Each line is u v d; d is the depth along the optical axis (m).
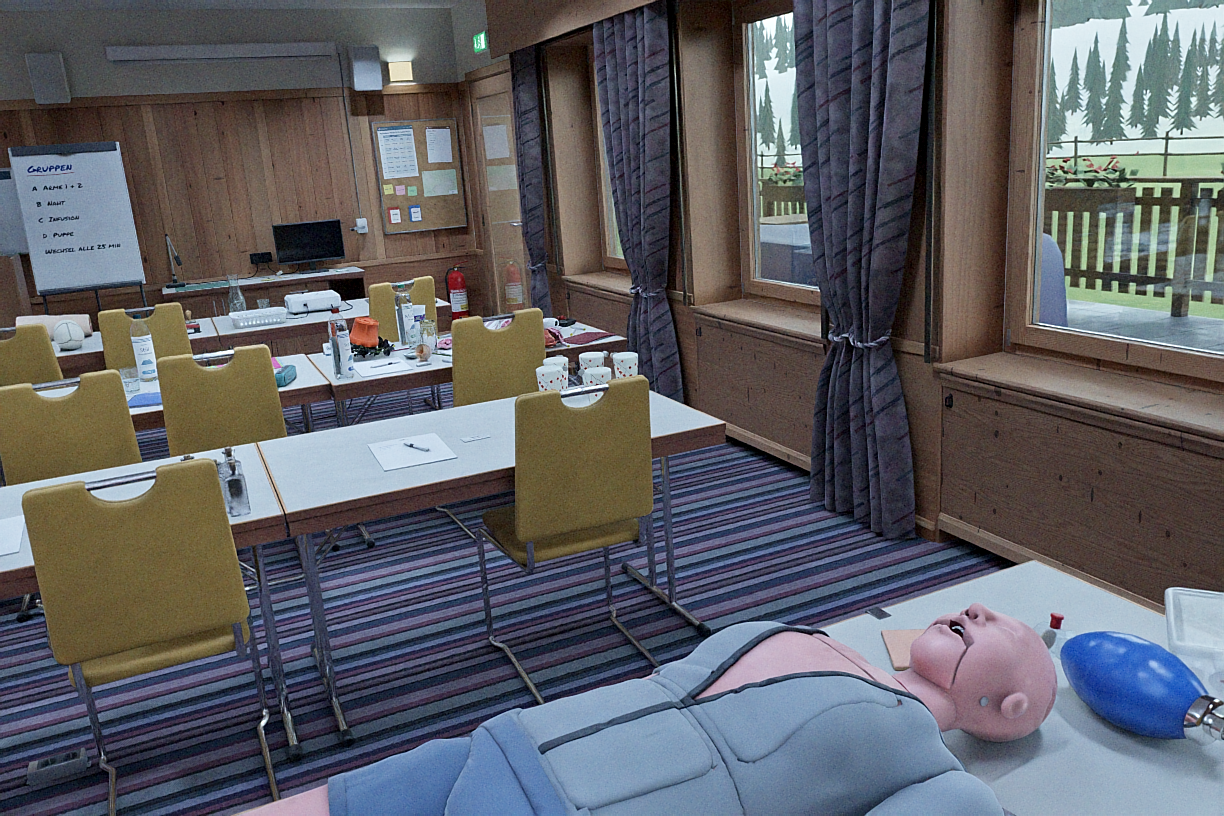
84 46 7.107
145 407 3.694
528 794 1.011
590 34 5.939
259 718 2.897
